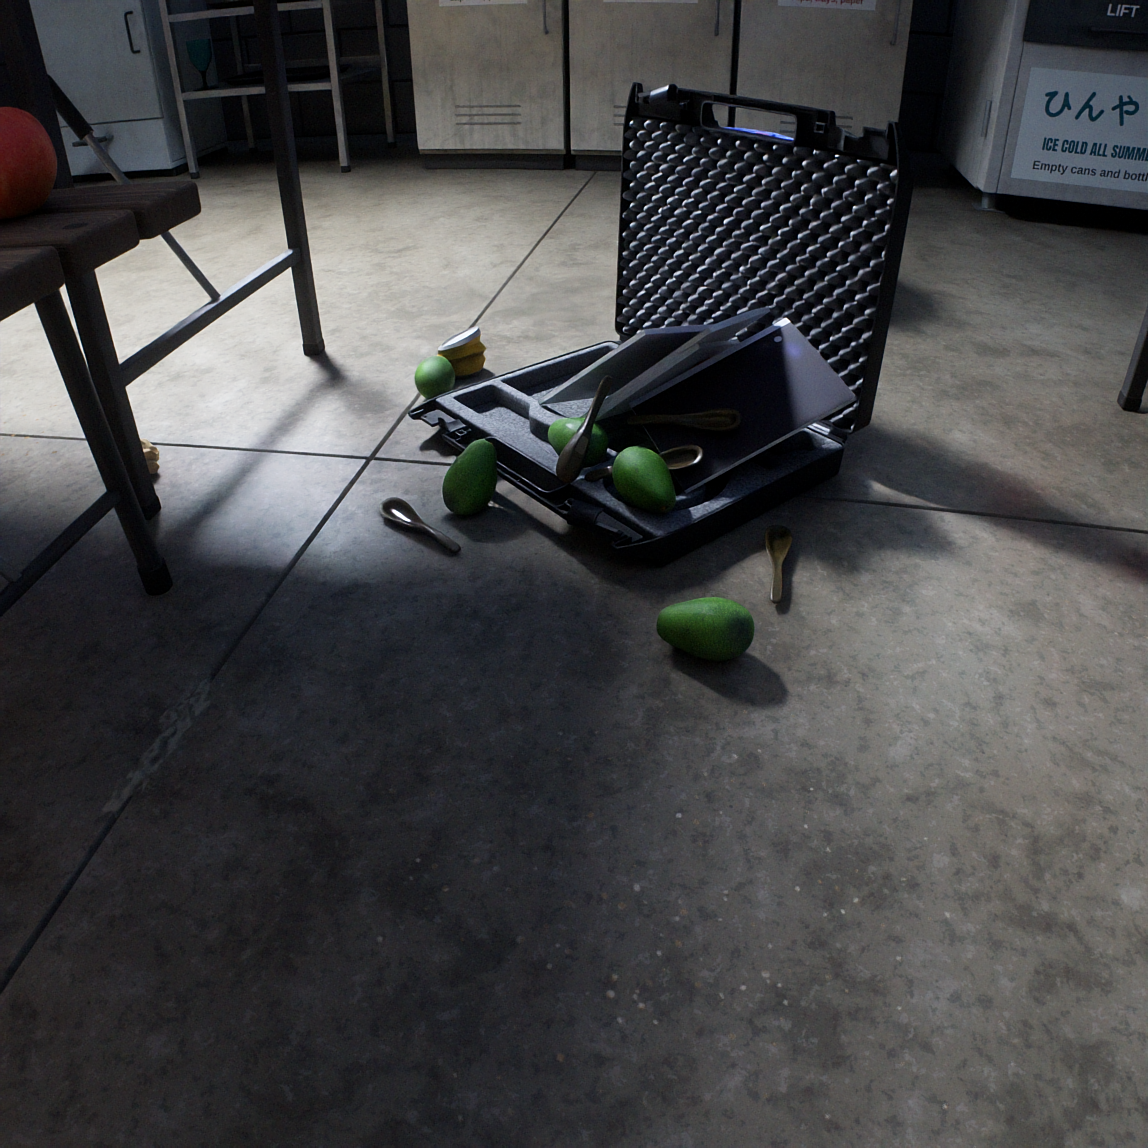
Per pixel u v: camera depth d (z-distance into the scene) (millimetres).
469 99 2481
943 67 2757
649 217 1208
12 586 697
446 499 997
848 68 2224
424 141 2580
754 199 1052
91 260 539
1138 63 1846
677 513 935
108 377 919
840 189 959
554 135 2498
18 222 569
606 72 2365
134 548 869
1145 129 1921
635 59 2328
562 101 2436
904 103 2855
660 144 1147
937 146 2642
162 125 2730
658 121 1129
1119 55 1846
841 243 967
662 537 899
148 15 2551
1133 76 1863
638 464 919
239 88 2577
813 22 2175
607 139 2475
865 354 1006
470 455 987
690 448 971
